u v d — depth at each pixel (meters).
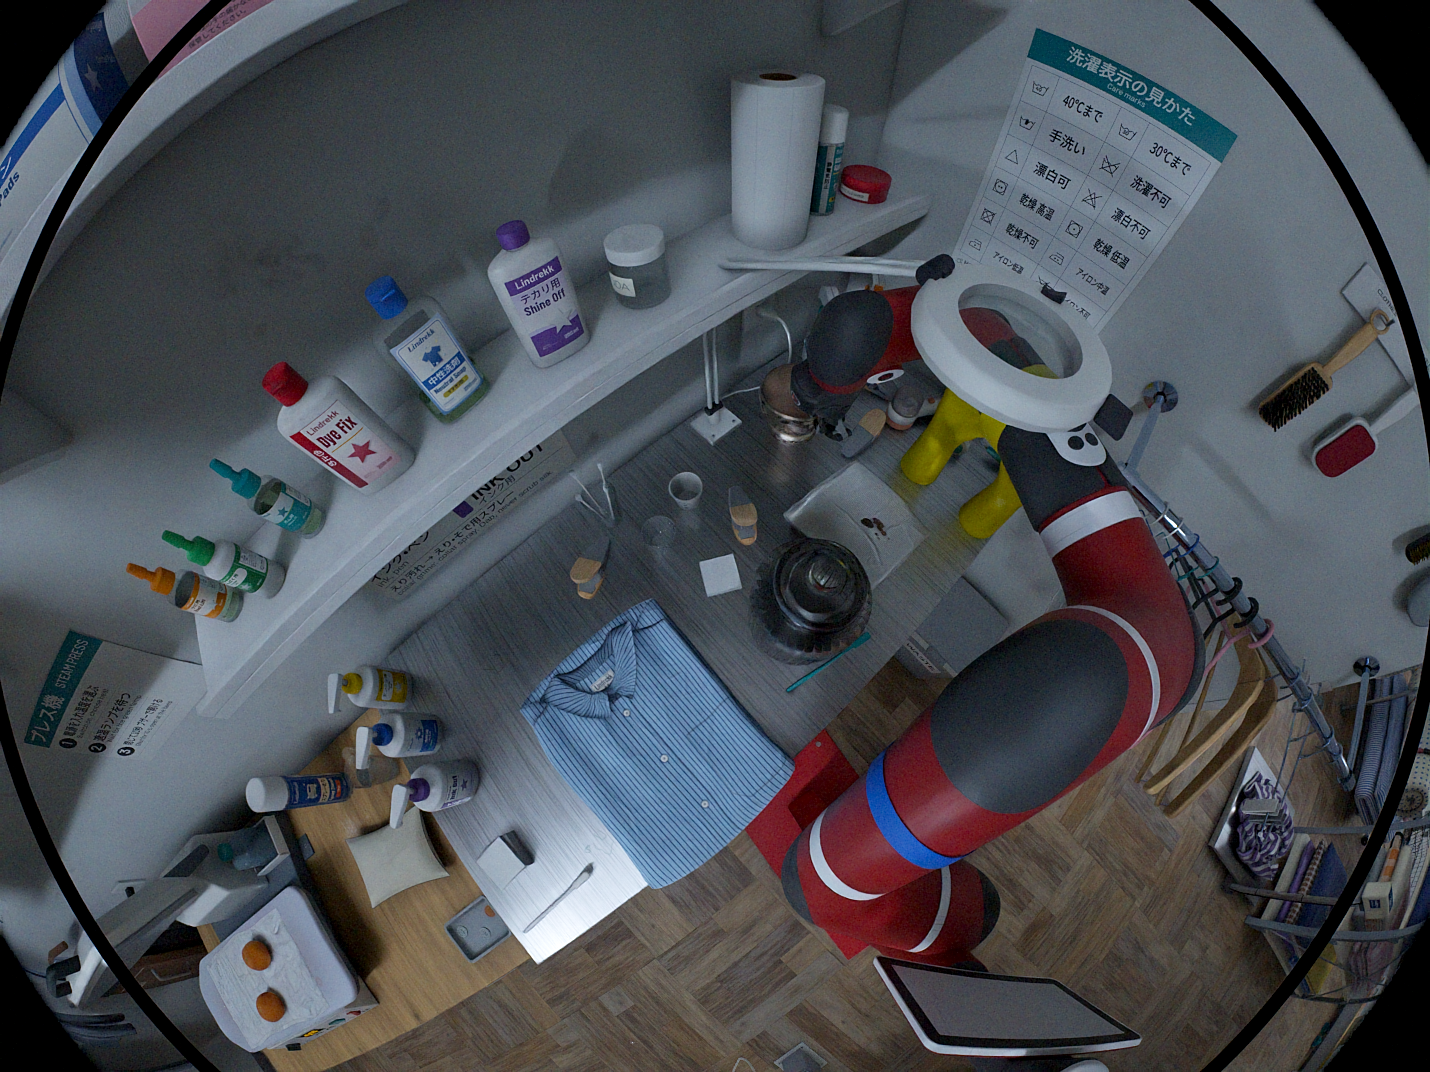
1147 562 0.248
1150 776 1.199
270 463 0.344
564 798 0.596
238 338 0.250
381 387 0.394
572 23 0.241
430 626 0.711
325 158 0.209
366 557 0.343
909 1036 0.935
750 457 0.817
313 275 0.268
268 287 0.244
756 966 1.090
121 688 0.287
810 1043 0.958
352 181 0.238
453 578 0.706
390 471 0.369
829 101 0.470
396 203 0.278
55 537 0.167
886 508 0.742
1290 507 0.382
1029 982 0.294
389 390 0.403
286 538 0.365
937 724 0.252
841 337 0.405
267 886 0.547
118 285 0.139
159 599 0.302
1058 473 0.303
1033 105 0.375
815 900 0.374
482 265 0.381
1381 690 0.812
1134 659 0.179
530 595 0.728
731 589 0.709
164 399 0.221
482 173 0.309
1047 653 0.198
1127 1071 0.650
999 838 1.196
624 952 1.120
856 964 1.070
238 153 0.156
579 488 0.794
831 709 0.635
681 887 1.209
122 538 0.237
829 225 0.522
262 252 0.222
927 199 0.540
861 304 0.393
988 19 0.318
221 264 0.201
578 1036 0.984
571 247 0.435
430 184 0.286
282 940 0.444
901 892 0.380
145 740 0.343
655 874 0.520
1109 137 0.331
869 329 0.395
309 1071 0.381
